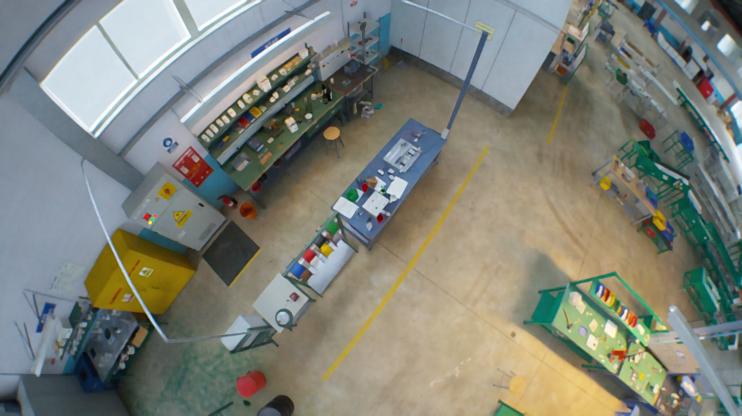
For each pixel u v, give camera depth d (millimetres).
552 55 5754
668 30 9454
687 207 3619
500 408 3115
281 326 3027
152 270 3092
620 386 2949
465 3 3764
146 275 3019
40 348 1318
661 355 2258
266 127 3874
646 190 3712
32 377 1369
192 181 3534
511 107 4982
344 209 3571
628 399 2843
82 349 2468
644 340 2254
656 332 2145
